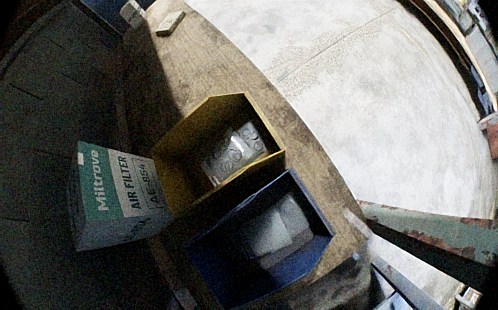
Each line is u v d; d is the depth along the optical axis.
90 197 0.159
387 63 0.481
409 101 0.430
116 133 0.558
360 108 0.500
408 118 0.426
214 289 0.231
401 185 0.405
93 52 0.541
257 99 0.397
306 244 0.298
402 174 0.410
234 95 0.327
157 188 0.335
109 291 0.200
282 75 0.607
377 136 0.466
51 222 0.145
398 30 0.468
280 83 0.603
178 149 0.370
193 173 0.407
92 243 0.174
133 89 0.578
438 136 0.354
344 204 0.301
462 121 0.271
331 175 0.320
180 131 0.320
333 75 0.549
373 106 0.484
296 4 0.662
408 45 0.443
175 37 0.560
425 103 0.396
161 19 0.661
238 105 0.366
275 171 0.356
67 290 0.092
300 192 0.329
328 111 0.534
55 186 0.197
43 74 0.181
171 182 0.320
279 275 0.246
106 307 0.159
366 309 0.336
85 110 0.409
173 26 0.567
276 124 0.373
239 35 0.710
